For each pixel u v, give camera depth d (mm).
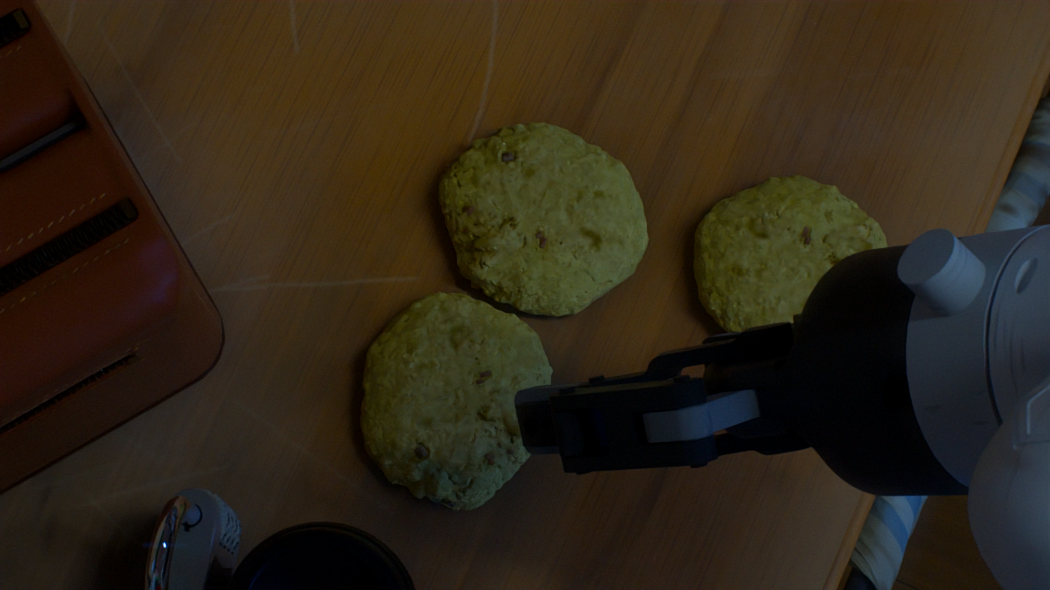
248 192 824
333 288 815
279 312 813
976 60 835
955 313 559
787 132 828
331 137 829
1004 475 458
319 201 823
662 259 817
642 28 839
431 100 832
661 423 604
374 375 790
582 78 834
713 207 809
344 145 828
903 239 818
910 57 835
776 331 634
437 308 796
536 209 800
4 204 700
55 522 795
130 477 798
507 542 792
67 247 700
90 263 695
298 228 821
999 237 573
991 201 822
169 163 827
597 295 804
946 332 561
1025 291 544
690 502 795
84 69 836
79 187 702
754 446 639
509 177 803
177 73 836
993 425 552
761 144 827
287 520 795
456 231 805
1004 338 545
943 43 837
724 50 836
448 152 827
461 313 794
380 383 788
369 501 796
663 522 794
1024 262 551
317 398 805
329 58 837
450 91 833
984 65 834
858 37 837
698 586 788
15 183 702
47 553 792
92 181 702
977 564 1667
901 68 834
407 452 781
